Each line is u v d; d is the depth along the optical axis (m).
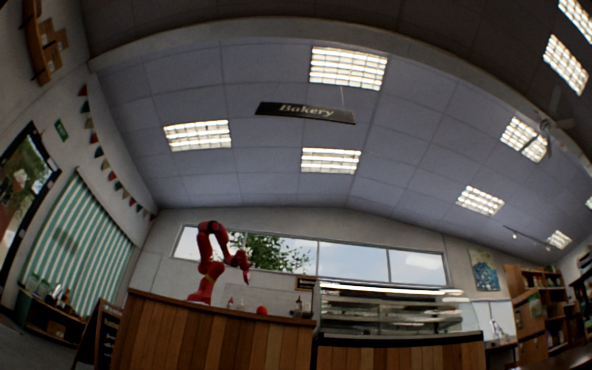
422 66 2.393
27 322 1.318
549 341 1.424
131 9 1.377
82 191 2.509
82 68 1.668
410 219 5.162
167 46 1.867
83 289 2.658
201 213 5.061
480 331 1.424
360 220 5.237
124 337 1.255
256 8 1.854
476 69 1.725
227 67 2.558
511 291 2.234
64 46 1.010
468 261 4.851
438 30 1.836
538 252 4.545
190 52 2.250
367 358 1.341
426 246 4.992
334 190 4.898
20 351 0.659
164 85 2.598
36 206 1.632
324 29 1.784
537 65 1.392
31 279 1.492
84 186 2.535
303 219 5.140
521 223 4.034
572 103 1.375
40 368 0.708
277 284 4.319
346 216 5.267
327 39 1.885
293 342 1.379
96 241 2.981
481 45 1.713
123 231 3.679
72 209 2.345
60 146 1.853
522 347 1.783
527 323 1.815
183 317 1.396
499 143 2.852
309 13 1.958
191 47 2.188
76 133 2.094
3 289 1.039
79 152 2.273
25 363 0.582
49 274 1.920
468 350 1.352
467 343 1.382
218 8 1.772
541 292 2.104
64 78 1.422
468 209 4.341
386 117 3.299
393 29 2.062
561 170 2.469
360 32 1.757
